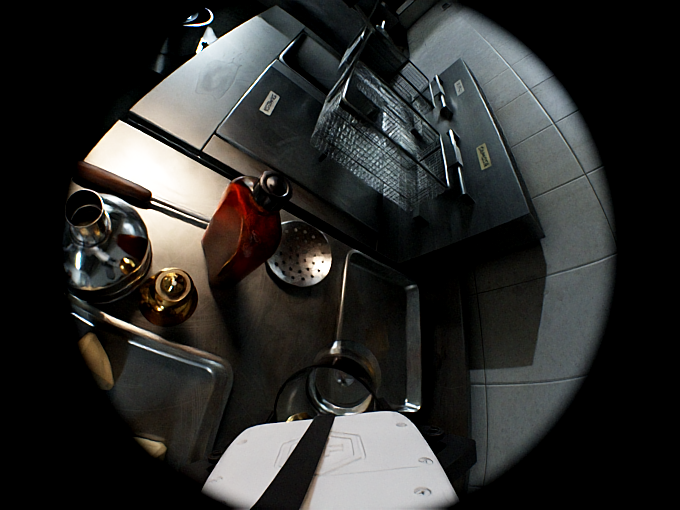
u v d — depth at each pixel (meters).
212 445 0.244
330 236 0.517
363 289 0.524
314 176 0.533
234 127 0.443
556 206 0.476
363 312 0.502
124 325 0.234
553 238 0.458
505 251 0.537
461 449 0.115
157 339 0.251
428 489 0.066
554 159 0.513
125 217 0.237
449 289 0.570
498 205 0.466
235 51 0.529
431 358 0.529
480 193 0.514
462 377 0.456
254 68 0.550
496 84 0.774
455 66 0.814
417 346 0.531
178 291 0.233
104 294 0.236
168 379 0.268
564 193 0.469
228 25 1.802
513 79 0.713
